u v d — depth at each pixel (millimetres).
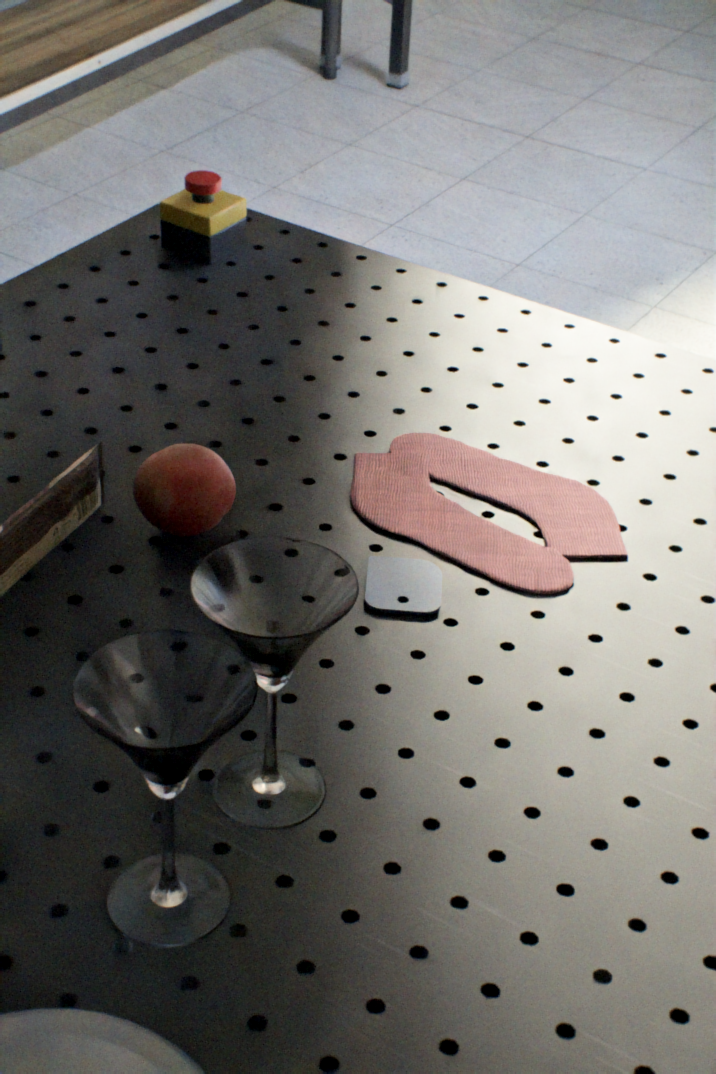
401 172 3884
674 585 1425
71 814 1174
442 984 1070
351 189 3795
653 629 1374
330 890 1128
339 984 1066
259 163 3883
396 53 4247
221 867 1140
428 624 1365
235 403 1629
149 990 1056
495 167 3932
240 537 1464
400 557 1438
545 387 1684
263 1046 1026
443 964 1083
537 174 3911
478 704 1288
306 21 4658
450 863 1153
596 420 1645
